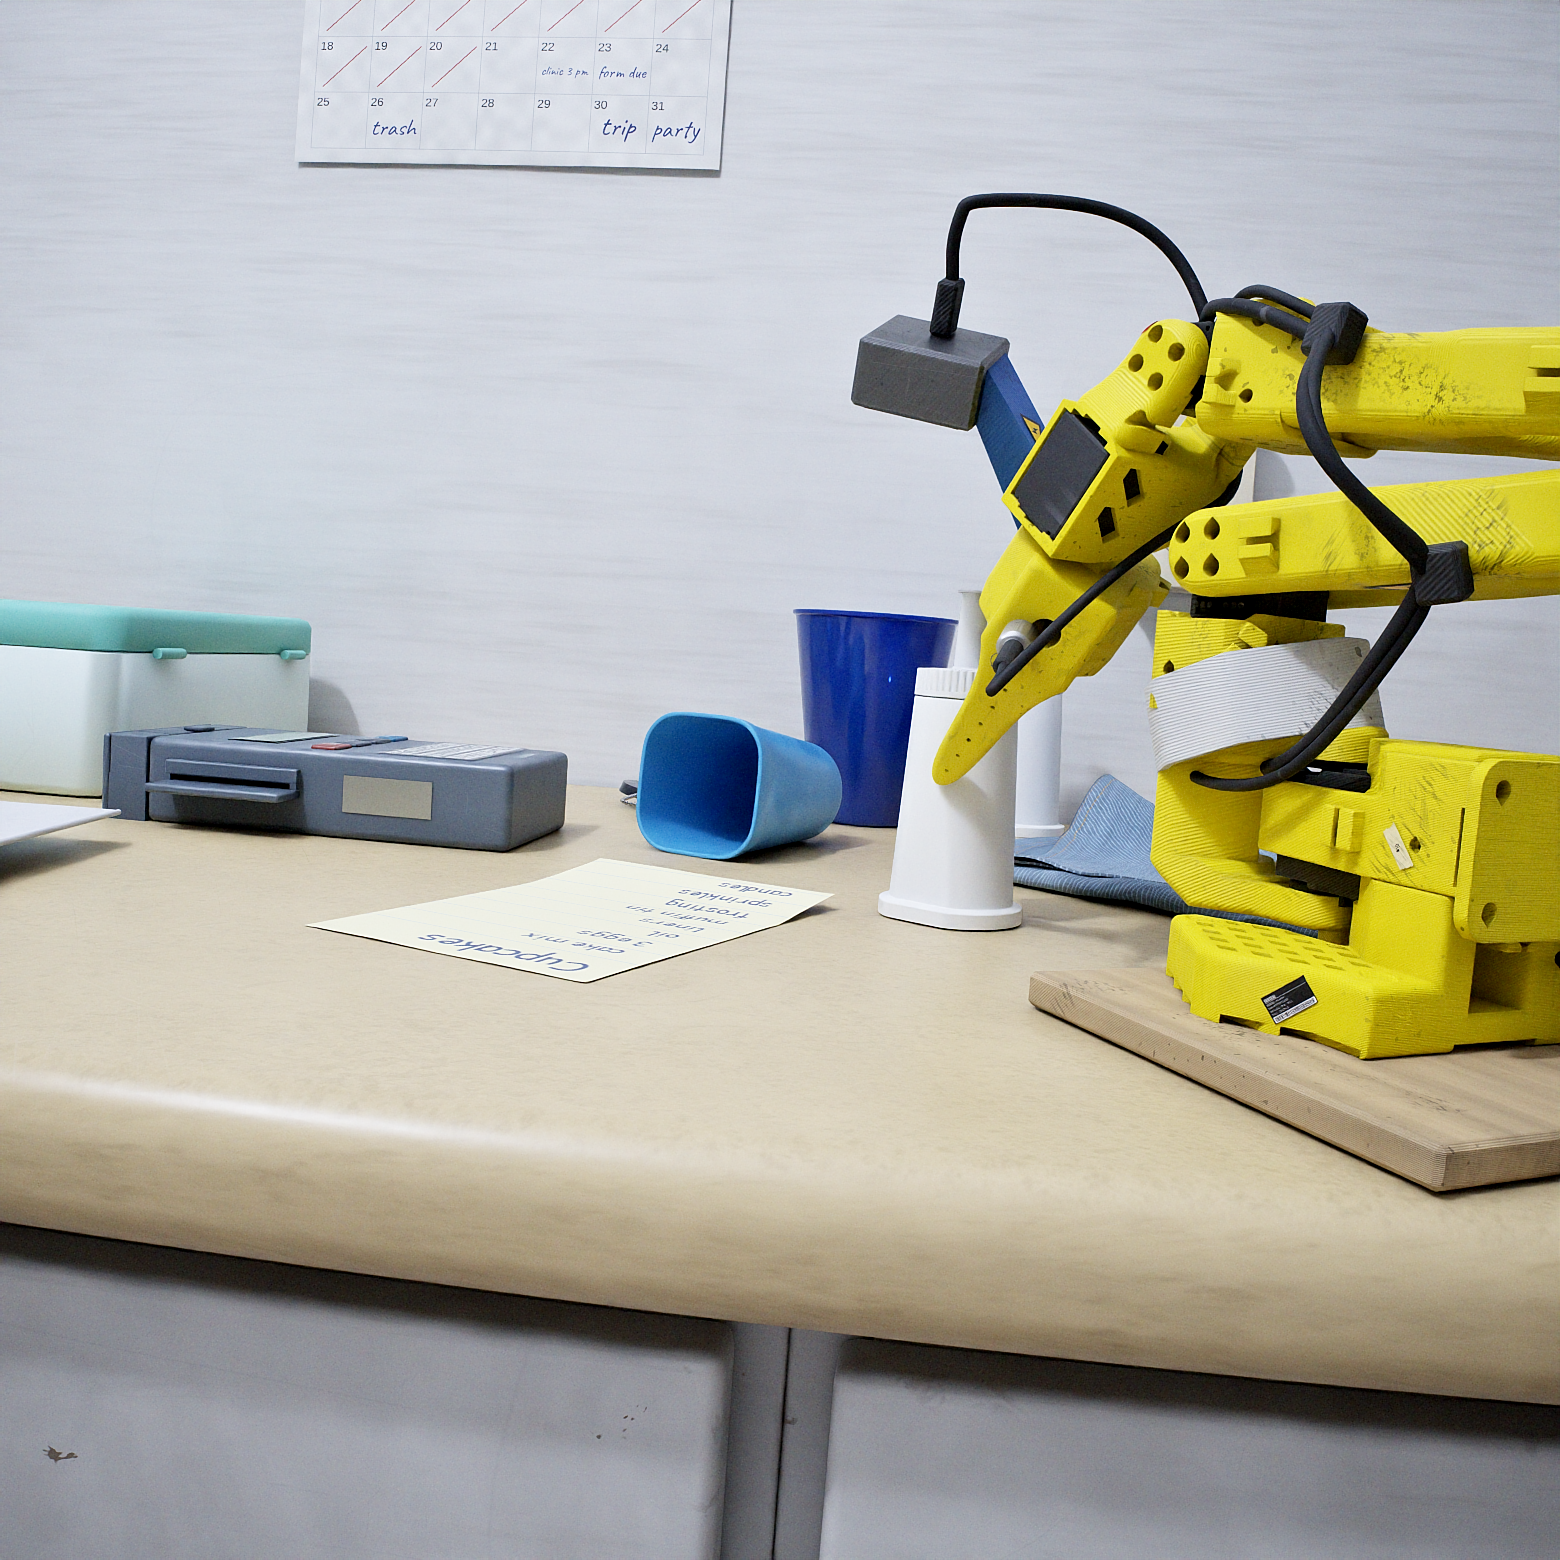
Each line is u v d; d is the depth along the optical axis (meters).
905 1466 0.282
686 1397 0.286
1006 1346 0.265
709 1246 0.267
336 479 0.922
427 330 0.908
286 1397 0.296
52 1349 0.301
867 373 0.460
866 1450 0.282
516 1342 0.289
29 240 0.933
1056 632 0.413
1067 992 0.377
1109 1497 0.278
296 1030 0.323
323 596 0.929
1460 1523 0.270
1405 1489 0.271
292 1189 0.276
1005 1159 0.273
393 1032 0.327
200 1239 0.281
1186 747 0.395
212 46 0.909
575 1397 0.288
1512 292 0.833
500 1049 0.320
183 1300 0.297
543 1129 0.277
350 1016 0.338
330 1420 0.295
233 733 0.665
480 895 0.502
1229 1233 0.259
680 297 0.888
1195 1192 0.265
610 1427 0.288
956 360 0.449
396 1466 0.294
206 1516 0.300
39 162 0.928
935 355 0.451
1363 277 0.842
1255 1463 0.274
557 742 0.920
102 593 0.947
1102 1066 0.341
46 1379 0.302
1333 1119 0.287
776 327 0.883
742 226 0.880
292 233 0.913
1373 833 0.346
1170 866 0.409
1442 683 0.855
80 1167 0.281
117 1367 0.300
